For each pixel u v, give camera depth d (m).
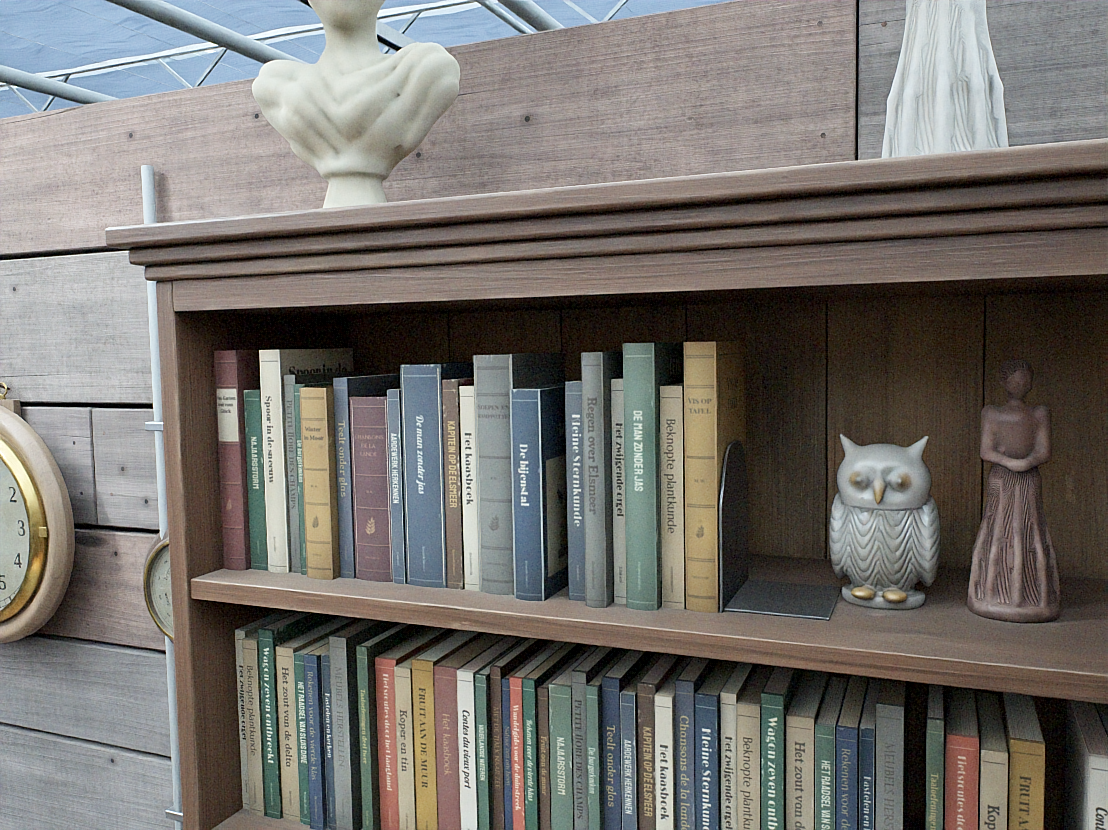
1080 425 0.840
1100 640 0.672
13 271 1.373
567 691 0.812
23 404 1.476
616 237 0.699
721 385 0.762
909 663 0.651
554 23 2.430
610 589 0.787
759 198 0.643
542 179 1.039
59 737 1.423
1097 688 0.607
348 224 0.764
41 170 1.337
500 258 0.738
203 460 0.920
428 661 0.869
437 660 0.874
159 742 1.332
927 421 0.890
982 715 0.744
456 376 0.865
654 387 0.754
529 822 0.833
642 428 0.758
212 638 0.934
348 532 0.891
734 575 0.800
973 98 0.702
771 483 0.952
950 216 0.609
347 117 0.897
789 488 0.945
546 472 0.803
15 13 2.975
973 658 0.640
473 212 0.718
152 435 1.293
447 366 0.849
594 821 0.804
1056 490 0.852
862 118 0.904
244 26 3.140
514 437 0.800
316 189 1.157
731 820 0.771
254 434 0.925
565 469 0.844
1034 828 0.676
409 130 0.922
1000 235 0.605
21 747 1.447
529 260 0.736
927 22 0.717
